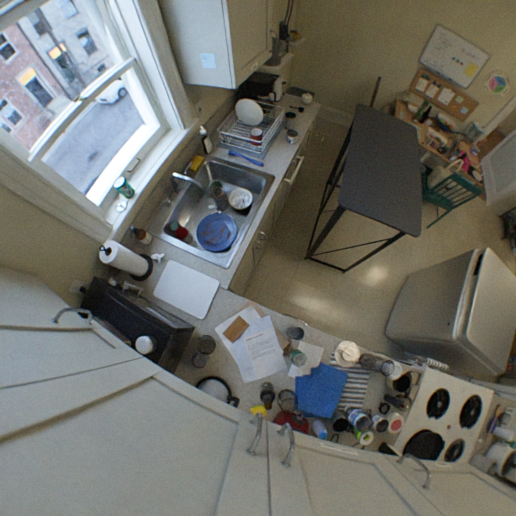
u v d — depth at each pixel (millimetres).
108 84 585
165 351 708
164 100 853
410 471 330
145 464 188
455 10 624
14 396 139
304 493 226
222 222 1312
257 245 1493
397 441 785
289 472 277
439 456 723
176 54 679
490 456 614
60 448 133
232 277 1044
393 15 976
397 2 844
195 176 1206
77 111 536
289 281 1955
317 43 1590
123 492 130
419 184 1014
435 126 1583
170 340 719
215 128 1321
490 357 811
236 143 1237
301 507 192
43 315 393
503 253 1977
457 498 203
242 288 1710
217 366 931
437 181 1569
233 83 778
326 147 2382
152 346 667
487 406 772
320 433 744
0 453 73
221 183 1284
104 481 130
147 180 966
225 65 692
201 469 227
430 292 1368
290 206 2158
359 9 1066
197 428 332
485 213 2146
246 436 361
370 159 1055
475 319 882
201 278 1033
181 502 153
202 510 152
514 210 1874
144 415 292
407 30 1041
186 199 1221
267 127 1304
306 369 919
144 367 458
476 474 288
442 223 2098
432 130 1570
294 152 1244
